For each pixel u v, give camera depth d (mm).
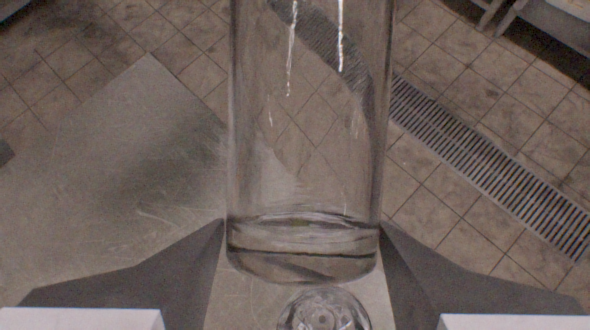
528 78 1458
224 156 506
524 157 1345
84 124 539
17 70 1643
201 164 504
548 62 1478
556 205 1276
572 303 80
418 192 1325
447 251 1246
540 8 1358
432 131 1501
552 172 1318
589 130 1365
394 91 1578
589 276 1189
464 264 1228
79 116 544
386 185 1342
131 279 88
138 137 525
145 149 518
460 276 91
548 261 1214
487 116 1412
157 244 469
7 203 503
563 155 1337
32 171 517
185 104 540
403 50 1544
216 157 506
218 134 518
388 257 117
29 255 475
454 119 1416
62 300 80
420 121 1423
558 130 1373
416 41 1555
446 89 1465
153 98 547
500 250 1236
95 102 551
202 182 494
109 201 494
